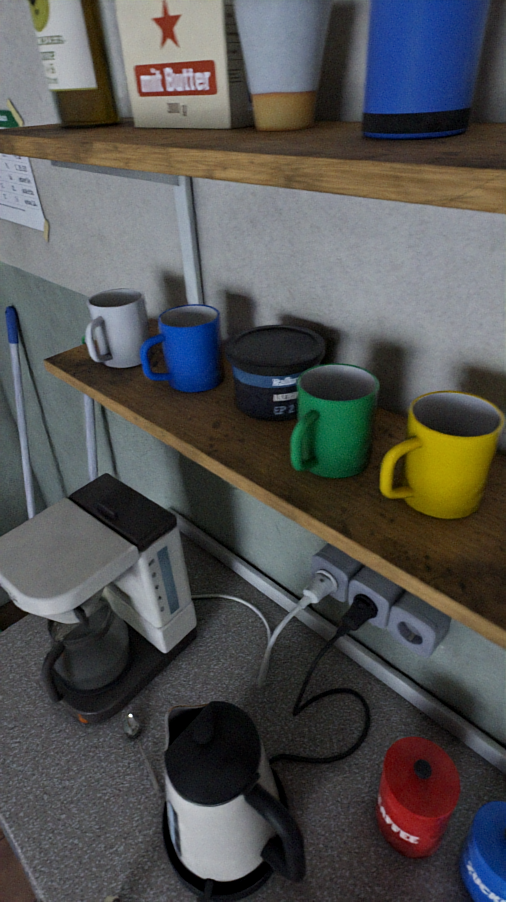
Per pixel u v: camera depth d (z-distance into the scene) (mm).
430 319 564
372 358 642
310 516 497
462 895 688
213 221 730
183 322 714
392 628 774
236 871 672
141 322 745
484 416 480
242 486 557
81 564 752
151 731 873
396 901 685
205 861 658
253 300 744
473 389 565
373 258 580
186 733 652
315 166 325
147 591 848
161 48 505
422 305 563
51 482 1939
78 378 748
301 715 882
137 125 569
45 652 1003
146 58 522
